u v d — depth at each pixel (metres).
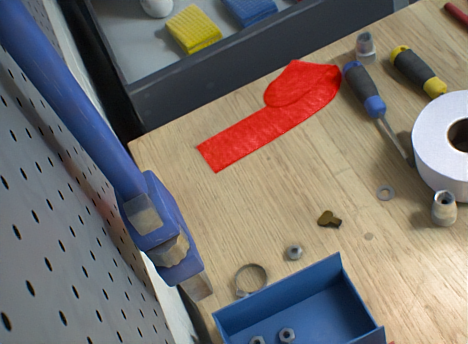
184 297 0.954
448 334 0.765
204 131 1.034
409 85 0.989
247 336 0.819
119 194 0.427
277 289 0.782
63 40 1.058
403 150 0.913
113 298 0.350
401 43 1.041
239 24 1.169
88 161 0.506
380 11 1.151
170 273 0.463
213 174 0.981
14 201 0.257
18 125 0.329
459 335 0.761
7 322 0.190
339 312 0.808
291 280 0.779
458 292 0.790
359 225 0.874
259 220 0.915
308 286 0.806
